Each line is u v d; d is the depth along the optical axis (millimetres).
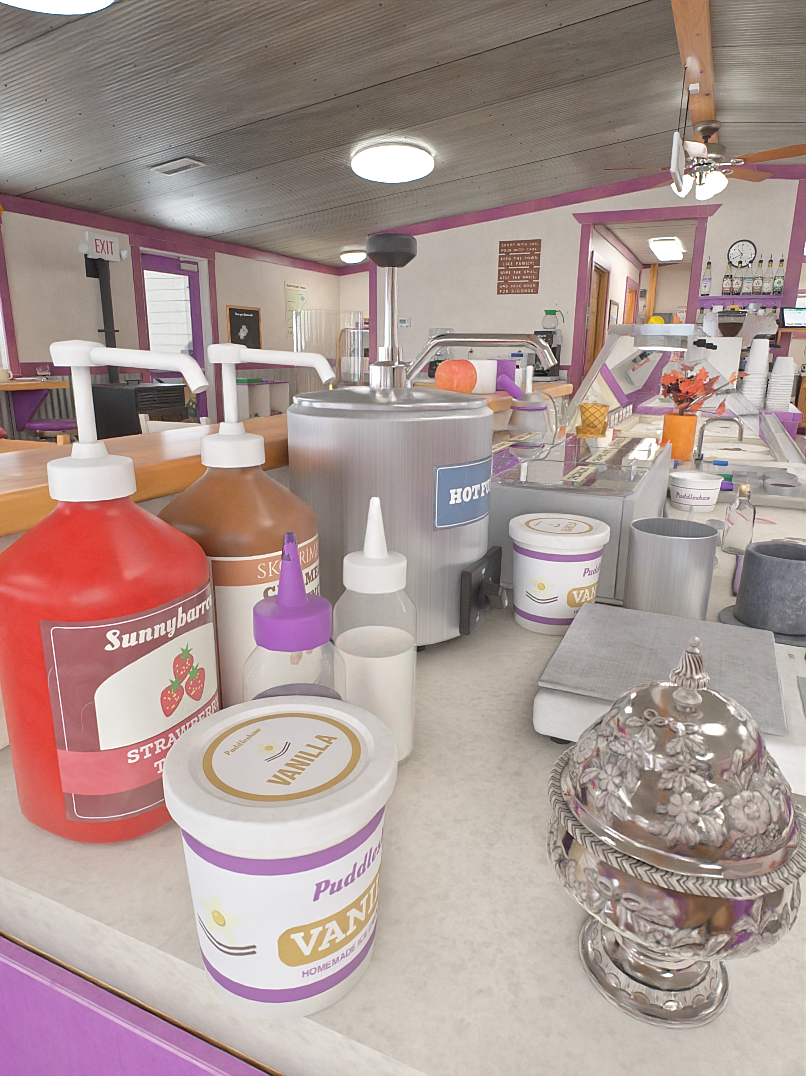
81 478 382
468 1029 298
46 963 375
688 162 4755
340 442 603
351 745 317
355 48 3343
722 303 6160
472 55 3543
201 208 5819
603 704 489
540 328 6883
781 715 457
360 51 3374
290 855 272
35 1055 388
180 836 413
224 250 7107
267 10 2949
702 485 1248
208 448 500
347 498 614
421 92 3934
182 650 408
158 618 388
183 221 6157
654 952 303
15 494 455
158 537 405
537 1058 286
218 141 4366
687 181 4727
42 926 375
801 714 479
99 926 352
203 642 427
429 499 615
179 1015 341
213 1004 328
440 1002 310
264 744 317
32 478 497
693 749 271
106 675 374
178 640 404
